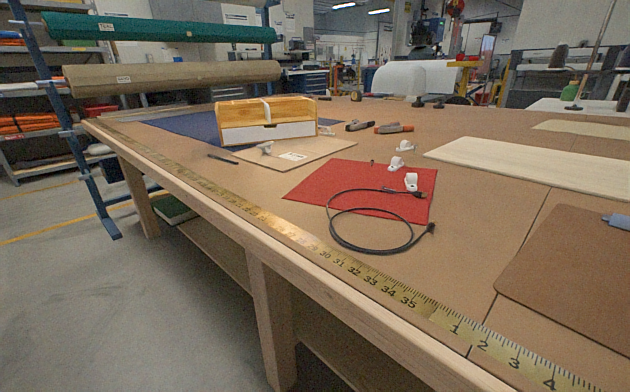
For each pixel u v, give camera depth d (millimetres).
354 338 848
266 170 713
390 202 530
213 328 1208
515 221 456
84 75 1572
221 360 1076
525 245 393
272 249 418
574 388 226
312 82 4930
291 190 593
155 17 3531
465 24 13612
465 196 544
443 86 3544
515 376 236
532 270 347
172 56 3881
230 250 1271
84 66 1591
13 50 2517
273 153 830
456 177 631
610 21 2948
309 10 5283
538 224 446
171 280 1489
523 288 321
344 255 390
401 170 679
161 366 1062
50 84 1510
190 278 1498
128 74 1713
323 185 613
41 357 1112
